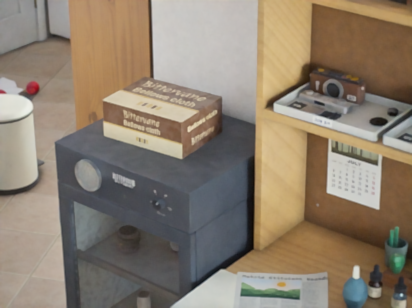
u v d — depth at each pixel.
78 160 2.805
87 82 3.320
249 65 2.903
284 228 2.886
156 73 3.126
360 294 2.561
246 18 2.853
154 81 2.922
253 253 2.813
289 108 2.598
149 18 3.073
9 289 4.216
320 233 2.897
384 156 2.718
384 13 2.340
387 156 2.468
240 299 2.624
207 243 2.712
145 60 3.135
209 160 2.741
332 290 2.664
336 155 2.809
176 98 2.826
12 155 4.787
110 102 2.808
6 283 4.252
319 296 2.640
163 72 3.108
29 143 4.829
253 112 2.953
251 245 2.879
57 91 5.849
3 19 6.237
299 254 2.807
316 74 2.687
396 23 2.561
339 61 2.700
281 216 2.857
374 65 2.641
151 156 2.762
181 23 2.999
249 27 2.858
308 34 2.714
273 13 2.568
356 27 2.634
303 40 2.704
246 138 2.848
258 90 2.633
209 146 2.809
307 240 2.866
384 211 2.779
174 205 2.643
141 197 2.706
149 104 2.794
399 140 2.444
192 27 2.980
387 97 2.650
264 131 2.679
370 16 2.365
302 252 2.816
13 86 5.903
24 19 6.352
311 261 2.778
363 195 2.801
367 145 2.492
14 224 4.642
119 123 2.818
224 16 2.896
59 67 6.138
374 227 2.817
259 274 2.726
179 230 2.667
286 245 2.846
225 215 2.741
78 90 3.359
